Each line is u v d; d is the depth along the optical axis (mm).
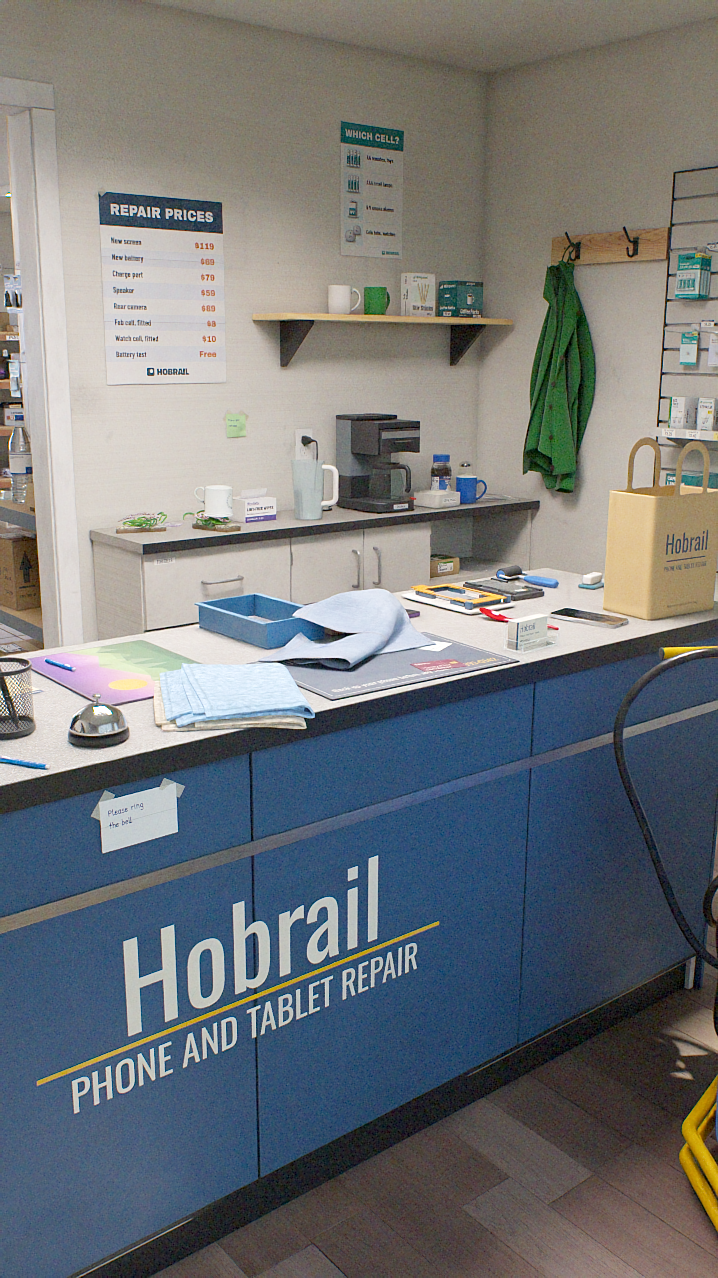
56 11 3204
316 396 4026
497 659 2018
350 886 1905
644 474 3949
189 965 1727
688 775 2471
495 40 3762
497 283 4340
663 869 2193
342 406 4105
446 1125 2215
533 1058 2376
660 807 2428
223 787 1701
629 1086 2334
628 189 3819
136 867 1633
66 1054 1622
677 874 2523
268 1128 1899
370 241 4032
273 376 3899
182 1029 1744
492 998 2202
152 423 3651
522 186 4172
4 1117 1579
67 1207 1676
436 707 1947
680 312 3715
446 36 3718
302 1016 1895
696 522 2348
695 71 3557
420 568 4053
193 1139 1802
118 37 3330
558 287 4021
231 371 3793
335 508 4083
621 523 2348
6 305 4218
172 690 1775
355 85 3868
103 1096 1676
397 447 3924
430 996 2087
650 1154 2135
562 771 2196
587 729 2218
